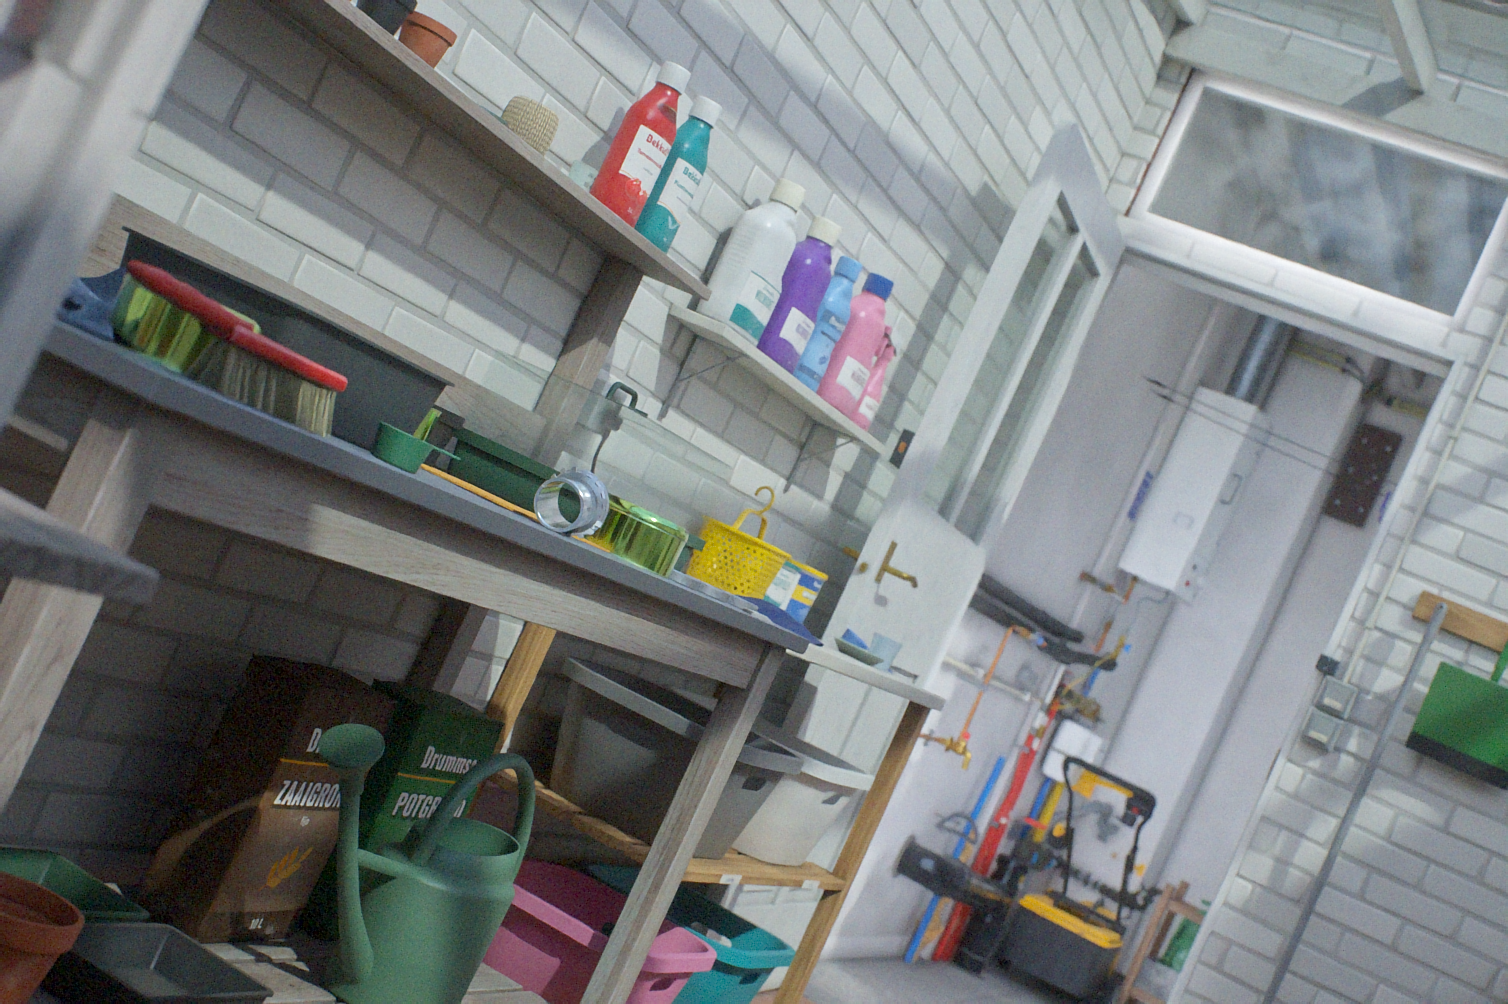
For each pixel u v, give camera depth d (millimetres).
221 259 2351
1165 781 7731
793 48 3442
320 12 2222
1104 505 6490
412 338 2795
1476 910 4552
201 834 2504
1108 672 7343
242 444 1723
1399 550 4750
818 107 3604
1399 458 8015
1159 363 6412
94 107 877
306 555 2779
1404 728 4683
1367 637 4754
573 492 2688
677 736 3316
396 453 1986
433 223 2743
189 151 2288
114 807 2620
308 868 2664
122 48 878
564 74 2876
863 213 3947
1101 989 7233
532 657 3362
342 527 1897
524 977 3342
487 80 2721
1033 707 6653
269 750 2498
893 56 3799
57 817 2529
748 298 3420
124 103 887
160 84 917
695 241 3398
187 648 2627
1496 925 4534
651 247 2947
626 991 2942
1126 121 5135
